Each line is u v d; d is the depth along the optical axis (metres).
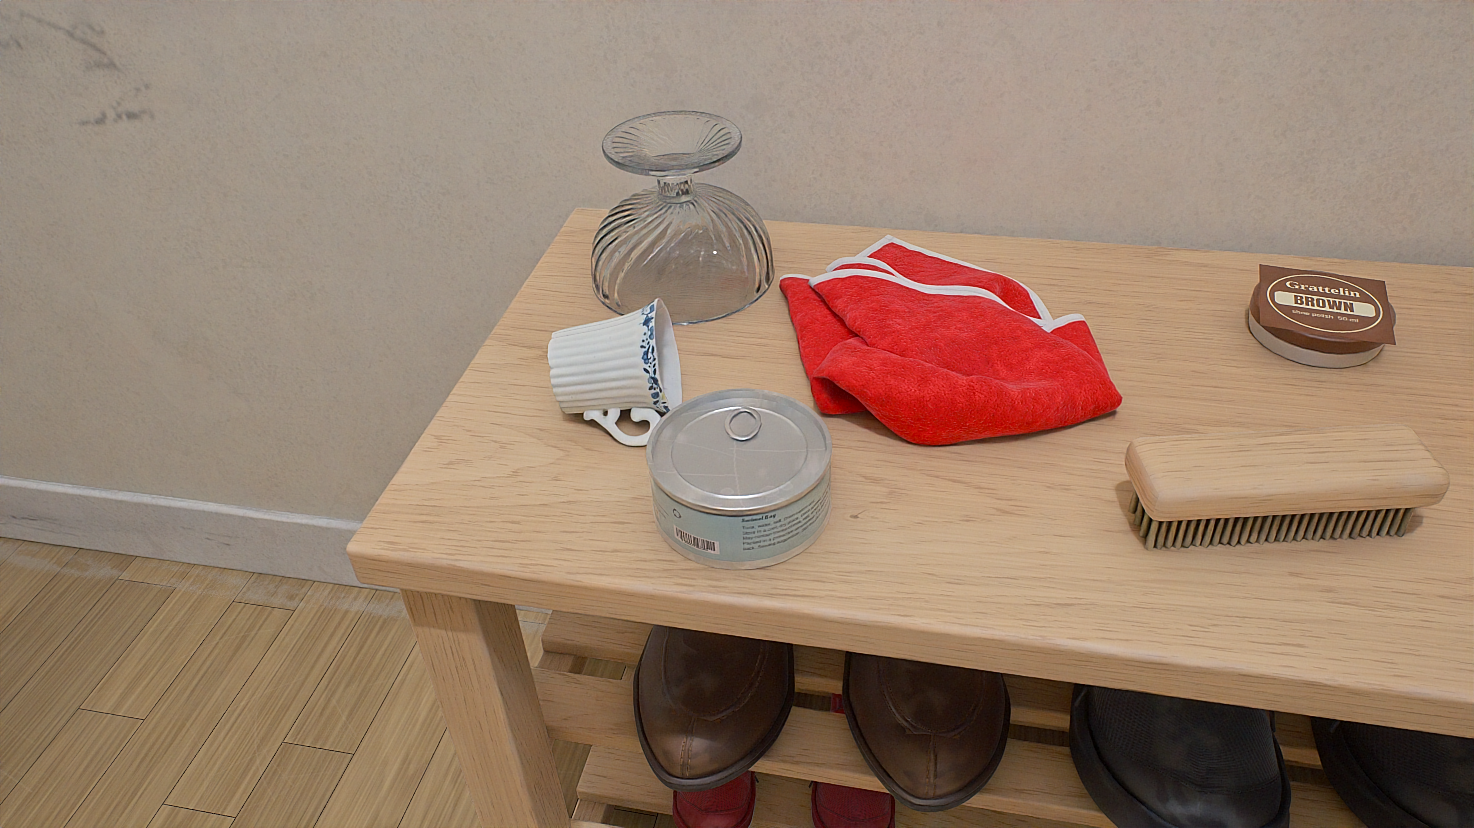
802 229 0.728
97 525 1.138
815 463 0.492
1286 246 0.695
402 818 0.907
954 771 0.602
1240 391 0.575
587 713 0.677
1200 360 0.598
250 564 1.125
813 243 0.713
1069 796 0.620
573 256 0.712
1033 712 0.668
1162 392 0.577
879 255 0.688
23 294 0.962
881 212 0.739
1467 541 0.485
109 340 0.976
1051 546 0.493
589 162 0.761
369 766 0.948
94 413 1.044
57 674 1.040
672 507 0.482
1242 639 0.448
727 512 0.466
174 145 0.826
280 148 0.808
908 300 0.603
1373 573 0.473
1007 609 0.465
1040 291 0.658
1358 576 0.472
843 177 0.728
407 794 0.925
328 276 0.876
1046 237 0.725
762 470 0.490
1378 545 0.486
